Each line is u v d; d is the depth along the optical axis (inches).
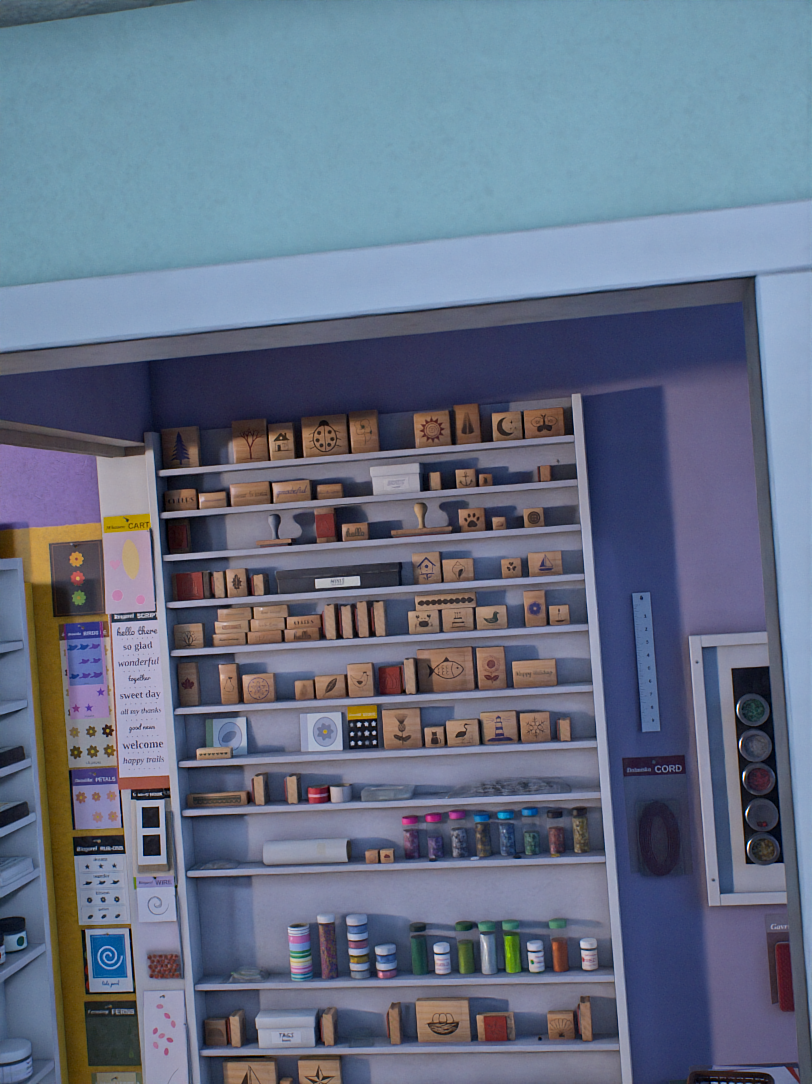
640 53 46.52
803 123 45.69
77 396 98.68
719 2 46.08
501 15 47.26
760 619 106.28
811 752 45.36
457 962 110.11
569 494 108.21
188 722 113.47
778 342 45.37
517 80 47.20
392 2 47.86
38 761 114.57
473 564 108.47
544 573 107.40
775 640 47.57
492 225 47.39
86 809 115.13
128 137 49.47
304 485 109.84
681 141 46.33
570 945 108.64
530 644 108.85
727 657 106.33
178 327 48.67
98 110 49.63
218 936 113.28
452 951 110.16
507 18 47.22
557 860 106.28
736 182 46.06
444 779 110.09
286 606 110.78
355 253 47.62
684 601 107.19
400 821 110.71
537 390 108.83
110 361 54.15
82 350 50.87
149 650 113.05
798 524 45.34
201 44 48.99
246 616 111.32
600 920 108.23
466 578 108.31
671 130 46.38
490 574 109.30
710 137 46.18
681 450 107.09
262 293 48.17
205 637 112.09
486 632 106.95
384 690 109.58
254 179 48.73
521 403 108.73
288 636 110.77
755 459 50.14
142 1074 113.99
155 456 111.30
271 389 112.32
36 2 48.17
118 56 49.49
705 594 106.93
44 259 50.04
